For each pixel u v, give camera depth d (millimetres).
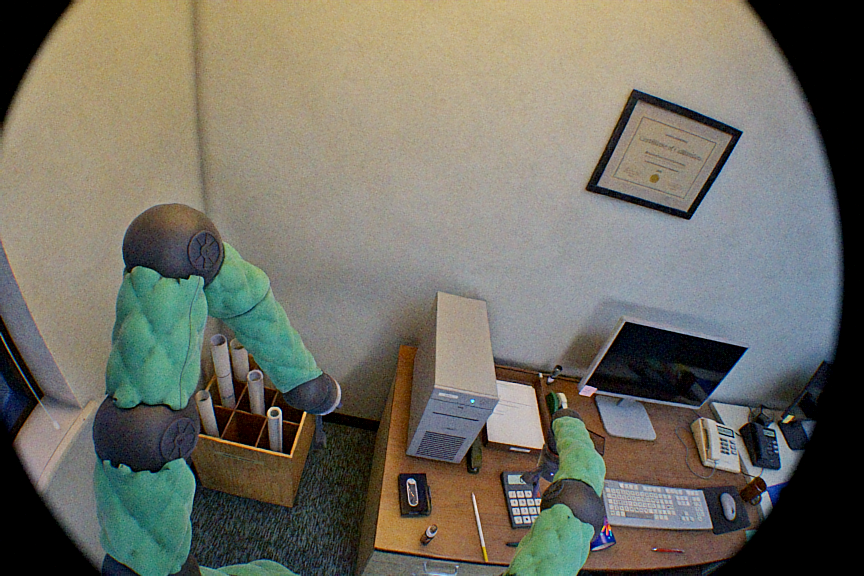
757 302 1327
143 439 318
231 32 946
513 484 1141
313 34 943
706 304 1352
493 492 1128
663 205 1124
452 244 1287
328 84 1016
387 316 1508
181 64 938
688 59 891
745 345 1235
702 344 1238
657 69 917
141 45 767
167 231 346
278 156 1149
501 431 1306
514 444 1274
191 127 1072
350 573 1441
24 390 743
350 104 1044
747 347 1238
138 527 311
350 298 1467
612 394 1375
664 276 1295
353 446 1908
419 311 1479
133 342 329
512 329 1497
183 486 350
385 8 897
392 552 950
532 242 1259
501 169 1121
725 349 1245
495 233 1250
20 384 729
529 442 1291
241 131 1109
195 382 375
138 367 330
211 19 927
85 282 778
